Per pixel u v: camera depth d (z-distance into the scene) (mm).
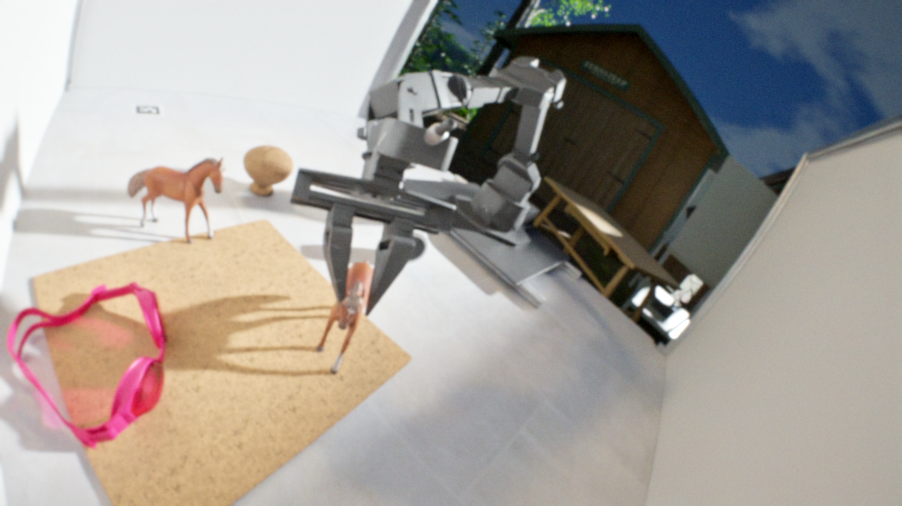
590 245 4825
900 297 132
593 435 424
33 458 101
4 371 119
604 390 531
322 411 288
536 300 660
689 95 3872
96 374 181
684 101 4171
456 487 284
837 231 294
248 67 820
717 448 295
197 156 521
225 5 644
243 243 413
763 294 454
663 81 4302
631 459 408
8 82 144
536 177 775
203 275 336
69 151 332
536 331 592
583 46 4941
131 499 133
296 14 809
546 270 786
